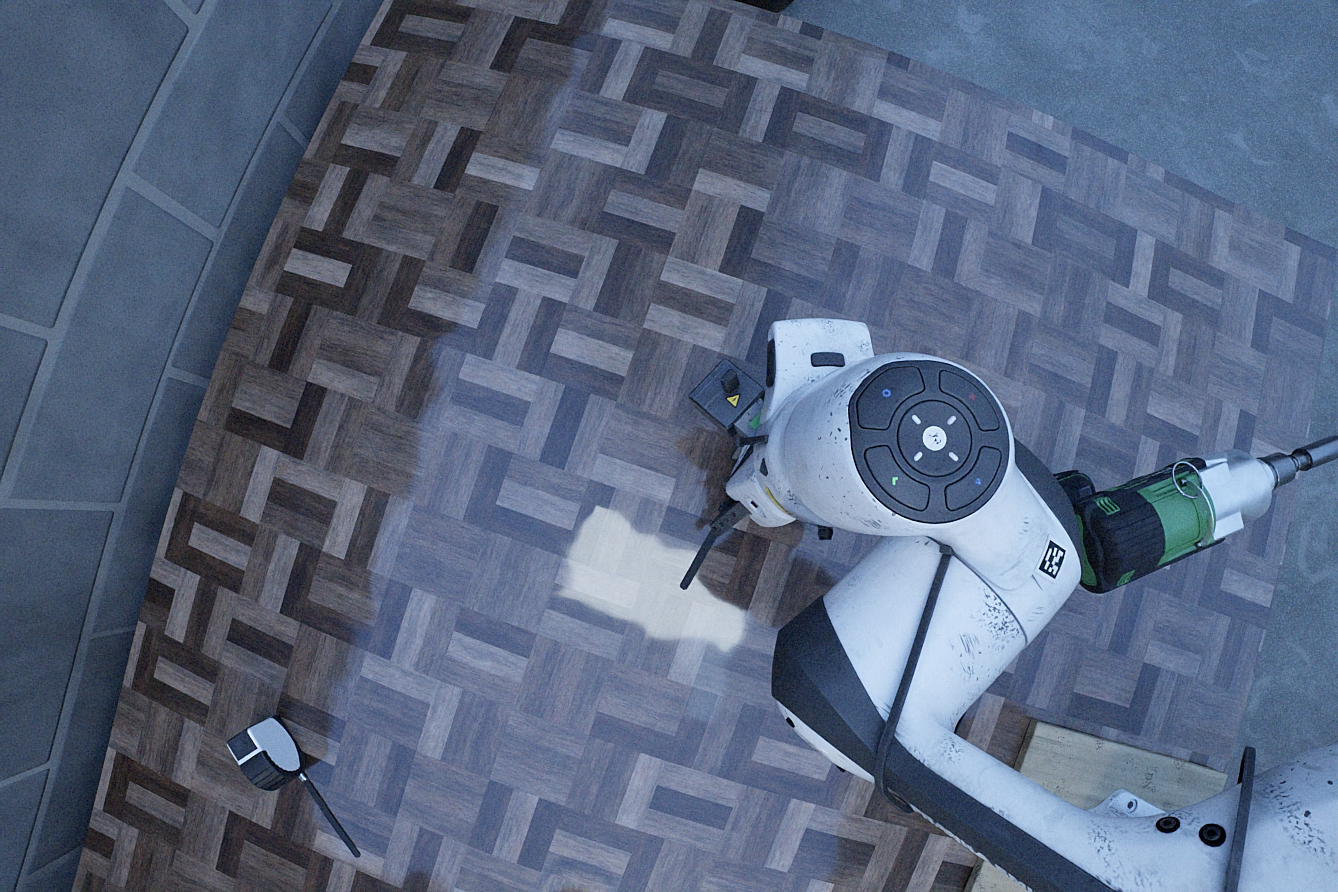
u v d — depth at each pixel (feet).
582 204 2.375
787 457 1.134
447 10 2.450
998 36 4.909
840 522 1.061
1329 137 4.833
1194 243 2.353
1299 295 2.334
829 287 2.345
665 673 2.250
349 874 2.199
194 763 2.232
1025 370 2.317
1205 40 4.909
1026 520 0.944
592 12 2.441
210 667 2.260
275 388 2.336
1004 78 4.876
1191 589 2.248
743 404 1.644
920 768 0.880
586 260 2.359
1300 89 4.869
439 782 2.226
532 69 2.422
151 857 2.203
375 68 2.433
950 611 0.984
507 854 2.204
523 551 2.285
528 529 2.290
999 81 4.874
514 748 2.234
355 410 2.327
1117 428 2.298
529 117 2.405
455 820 2.215
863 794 2.210
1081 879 0.671
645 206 2.373
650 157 2.387
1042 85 4.872
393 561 2.286
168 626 2.273
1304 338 2.319
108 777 2.228
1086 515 1.518
